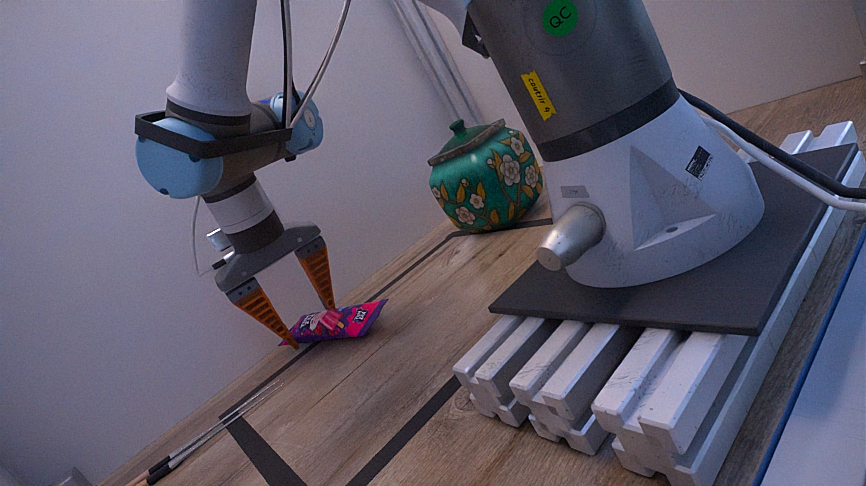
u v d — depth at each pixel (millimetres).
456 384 367
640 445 204
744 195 260
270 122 444
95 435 585
